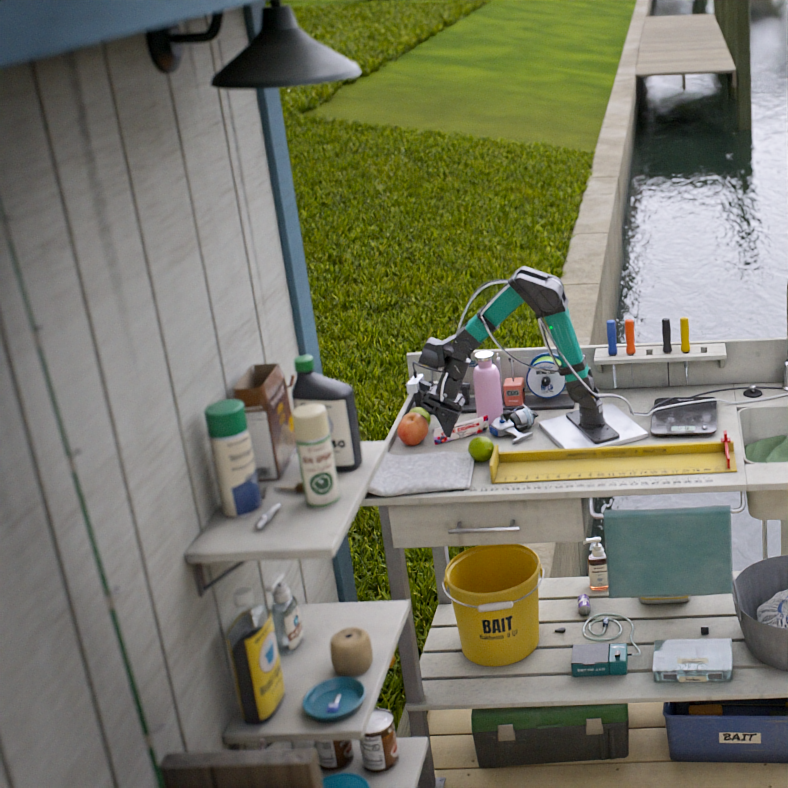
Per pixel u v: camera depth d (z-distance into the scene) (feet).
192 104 6.639
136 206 5.914
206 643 6.519
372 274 23.362
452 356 9.449
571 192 31.513
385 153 32.977
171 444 6.184
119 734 5.501
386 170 31.213
